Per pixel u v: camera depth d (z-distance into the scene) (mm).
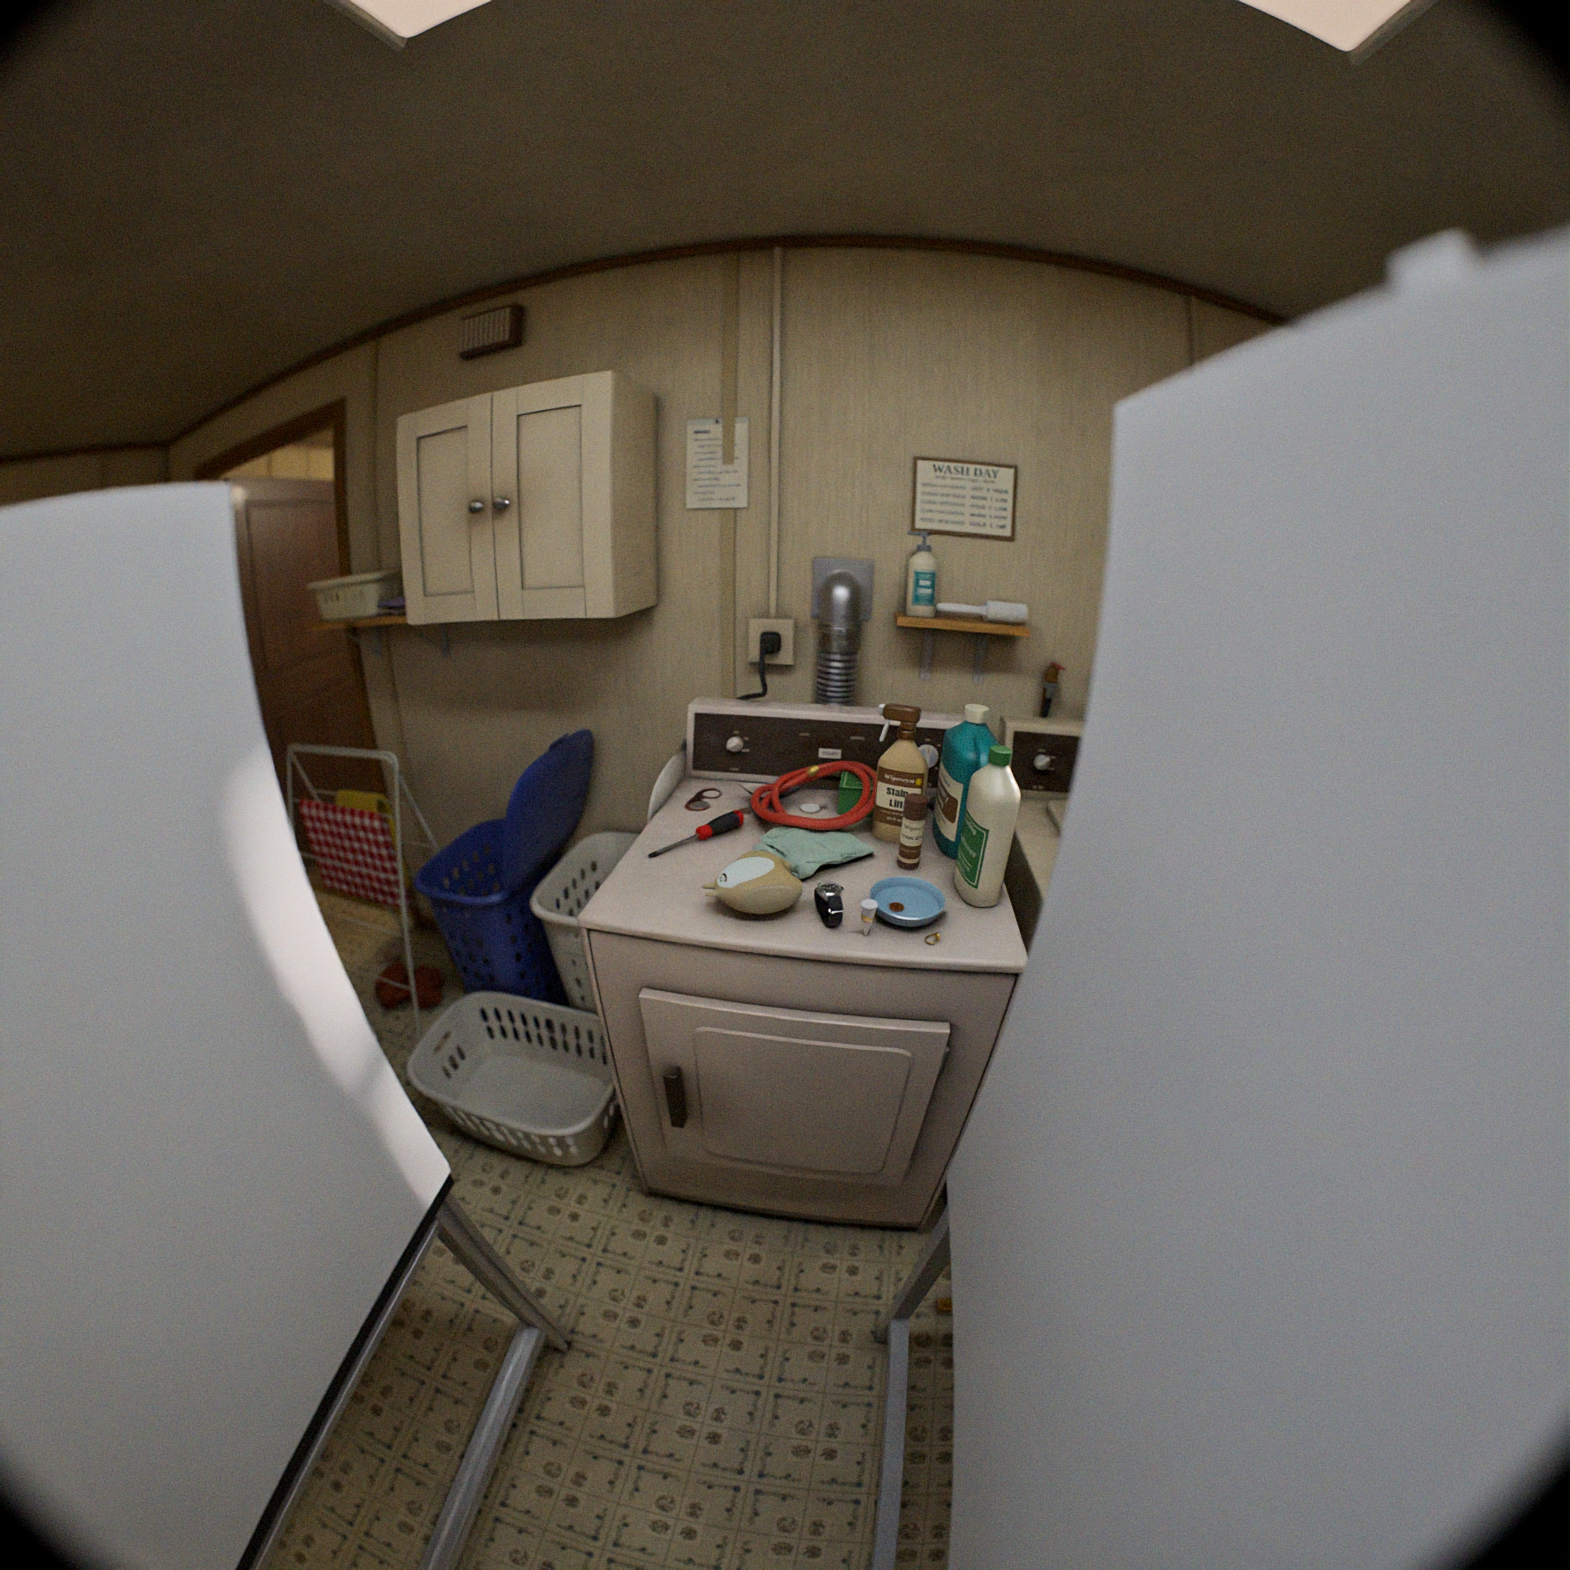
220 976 296
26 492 894
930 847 1093
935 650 1457
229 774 314
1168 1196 193
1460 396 65
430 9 213
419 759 1866
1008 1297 330
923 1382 760
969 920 874
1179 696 264
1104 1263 224
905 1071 853
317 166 476
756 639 1485
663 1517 476
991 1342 326
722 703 1396
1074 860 401
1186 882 246
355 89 331
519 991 1605
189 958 270
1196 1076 204
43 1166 109
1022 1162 392
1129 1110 255
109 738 211
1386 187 268
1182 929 243
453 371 1348
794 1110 931
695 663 1577
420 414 1131
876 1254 1077
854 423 1279
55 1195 108
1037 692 1447
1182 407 229
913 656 1473
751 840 1116
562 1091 1515
